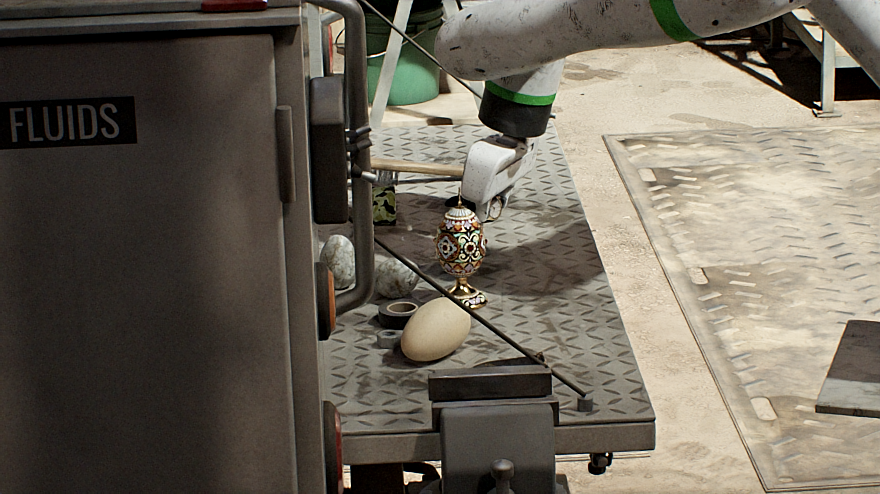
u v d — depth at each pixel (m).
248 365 2.168
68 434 2.182
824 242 5.749
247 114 2.087
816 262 5.611
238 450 2.197
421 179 3.528
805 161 6.384
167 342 2.156
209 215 2.117
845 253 5.654
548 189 3.463
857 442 4.599
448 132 3.765
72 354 2.155
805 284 5.468
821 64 6.812
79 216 2.110
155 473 2.200
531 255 3.184
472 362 2.819
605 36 2.943
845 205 6.010
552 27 2.989
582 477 4.495
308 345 2.188
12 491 2.199
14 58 2.058
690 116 6.868
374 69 5.764
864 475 4.452
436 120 5.665
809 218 5.917
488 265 3.150
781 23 7.566
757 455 4.549
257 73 2.074
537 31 3.003
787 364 4.999
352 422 2.656
